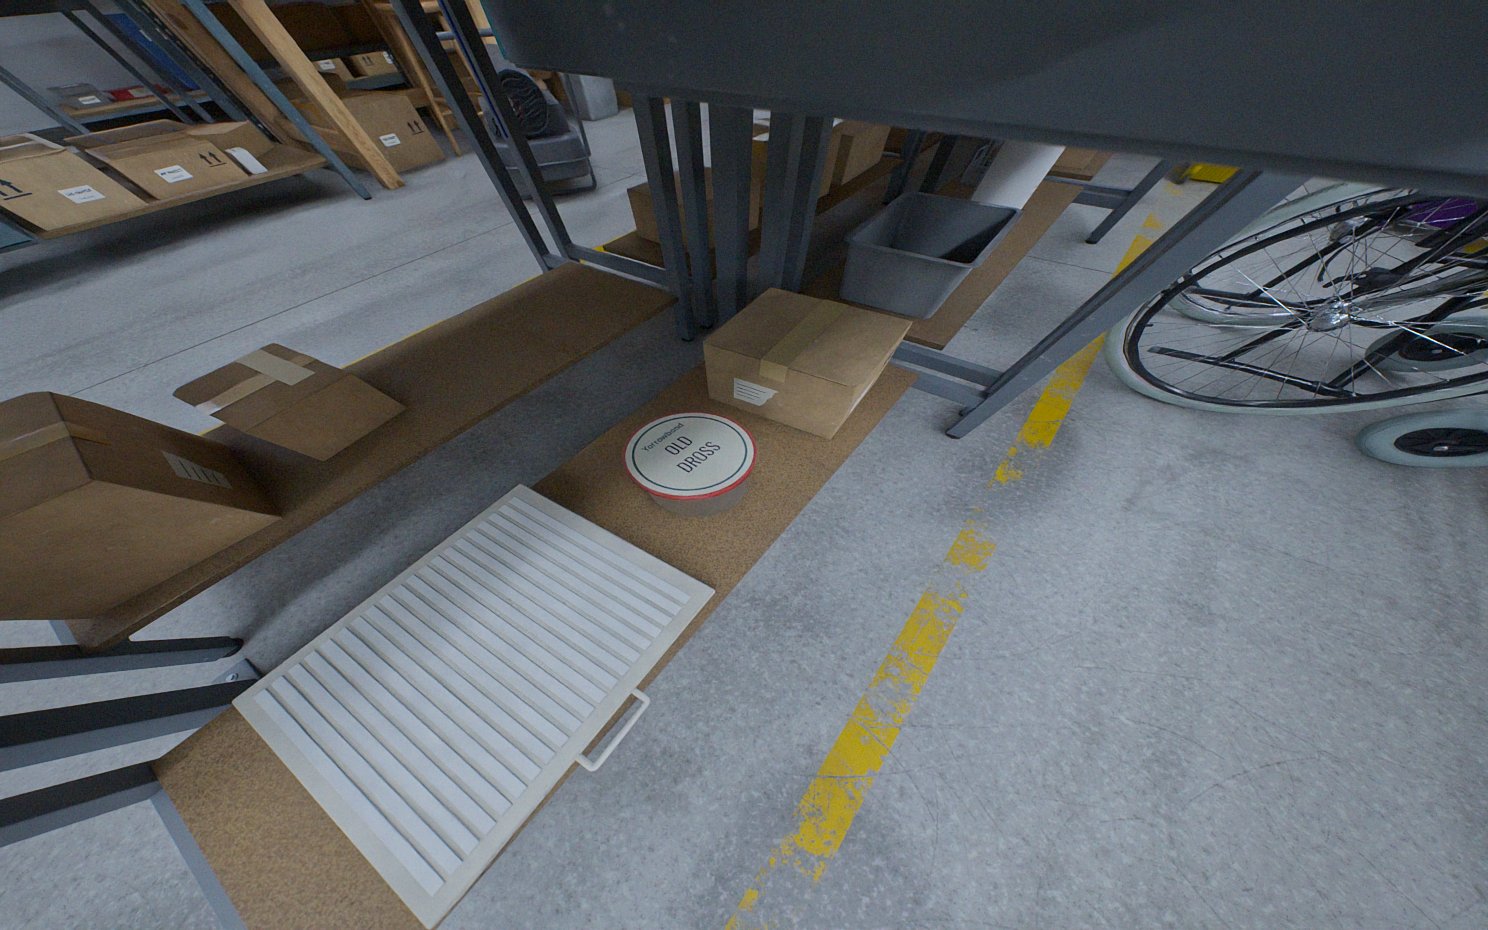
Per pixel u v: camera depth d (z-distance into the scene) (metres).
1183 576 0.707
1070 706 0.596
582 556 0.529
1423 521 0.757
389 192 1.906
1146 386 0.945
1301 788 0.534
